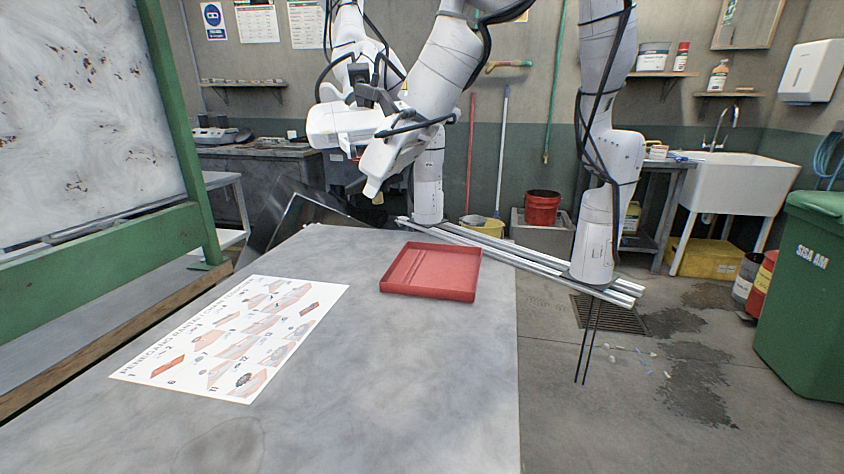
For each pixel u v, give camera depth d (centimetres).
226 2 316.3
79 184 64.5
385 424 49.5
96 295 66.1
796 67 227.1
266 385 56.0
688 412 155.2
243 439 47.3
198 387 55.5
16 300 55.1
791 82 230.1
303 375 58.0
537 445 140.5
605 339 201.0
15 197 56.1
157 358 61.5
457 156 325.3
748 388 167.9
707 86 266.7
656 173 288.8
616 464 133.4
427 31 291.8
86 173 65.4
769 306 178.7
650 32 261.5
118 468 43.6
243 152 289.8
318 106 62.1
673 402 160.2
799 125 237.4
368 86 47.9
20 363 60.4
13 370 58.8
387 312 74.6
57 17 59.4
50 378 59.9
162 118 78.9
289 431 48.4
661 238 264.1
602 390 166.5
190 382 56.4
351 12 81.5
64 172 62.1
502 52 286.3
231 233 288.0
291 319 72.1
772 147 259.8
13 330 55.0
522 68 287.6
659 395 163.9
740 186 235.2
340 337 67.0
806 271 156.9
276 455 45.2
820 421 151.1
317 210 165.4
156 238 76.8
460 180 333.2
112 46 67.9
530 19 273.9
